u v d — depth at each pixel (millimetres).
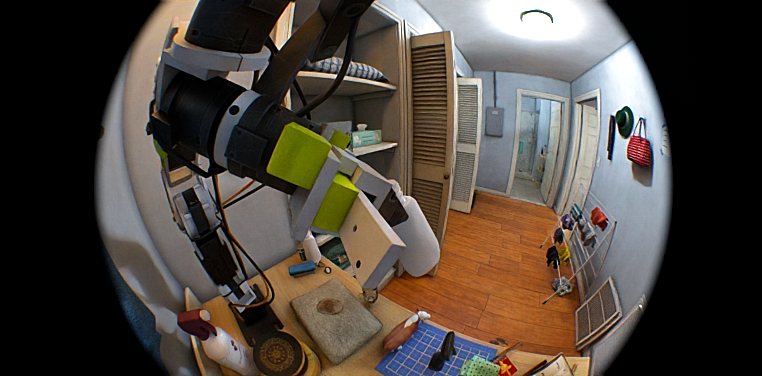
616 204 591
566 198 2007
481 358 224
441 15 1063
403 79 967
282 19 349
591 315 417
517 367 174
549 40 816
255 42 57
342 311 363
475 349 263
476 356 236
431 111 1082
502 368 184
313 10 565
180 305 183
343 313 356
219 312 295
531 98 3703
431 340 312
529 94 2149
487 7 760
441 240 1336
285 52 89
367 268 54
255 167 80
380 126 1145
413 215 176
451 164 1109
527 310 926
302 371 216
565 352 379
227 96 69
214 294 351
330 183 69
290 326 335
